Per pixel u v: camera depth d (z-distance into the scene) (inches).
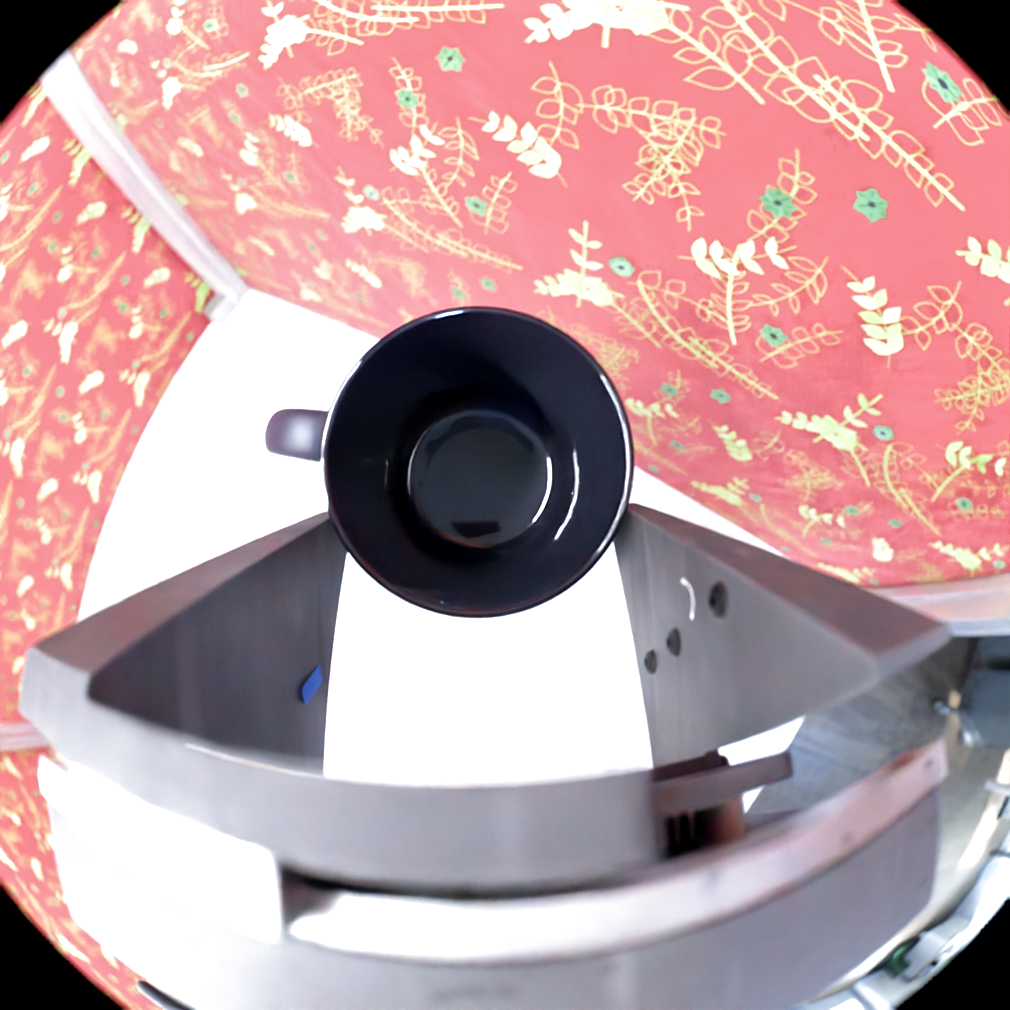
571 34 3.20
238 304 22.08
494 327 4.39
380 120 6.36
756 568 2.33
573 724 16.43
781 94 2.61
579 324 11.11
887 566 11.46
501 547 7.54
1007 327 2.42
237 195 11.33
